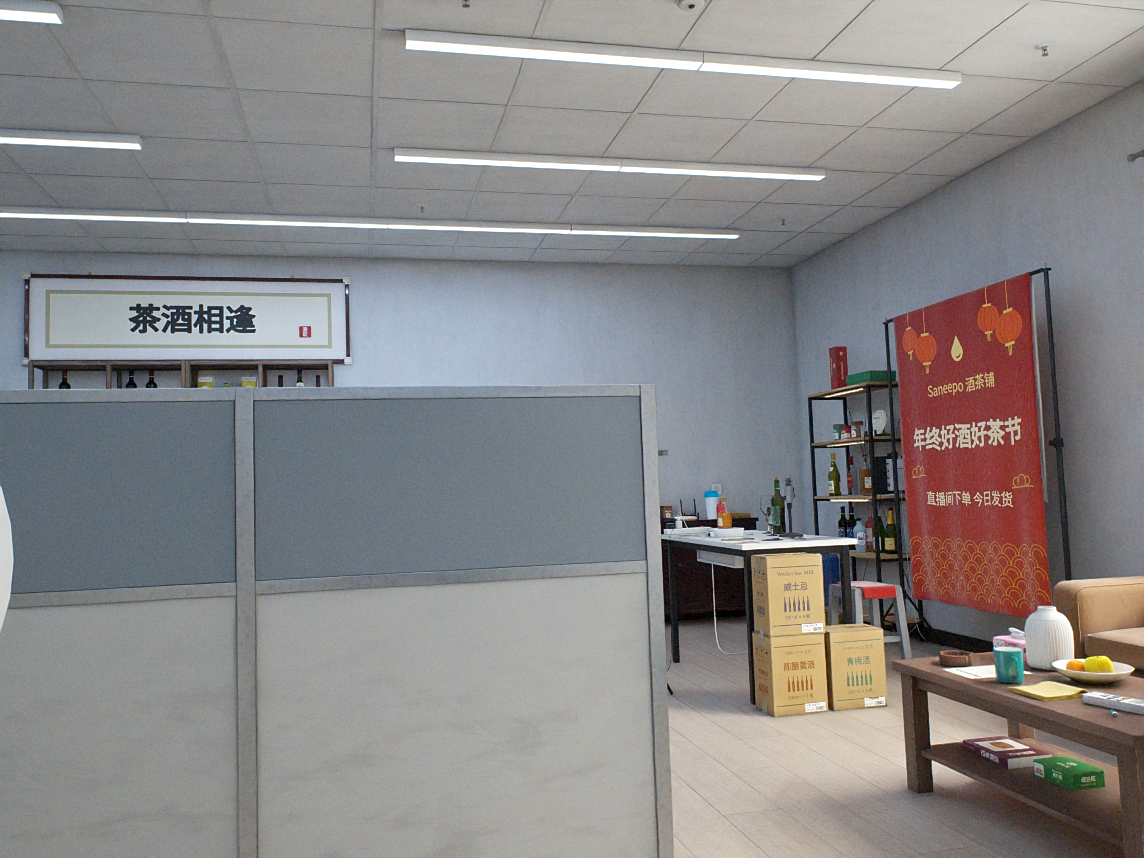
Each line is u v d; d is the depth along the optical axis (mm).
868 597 4791
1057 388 4660
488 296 6918
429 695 2165
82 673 2004
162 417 2079
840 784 3100
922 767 2991
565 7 3337
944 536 5124
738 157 4931
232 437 2109
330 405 2164
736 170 5018
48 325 6210
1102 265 4364
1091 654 3456
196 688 2053
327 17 3349
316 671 2113
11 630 1980
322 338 6606
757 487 7282
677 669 5142
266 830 2062
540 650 2231
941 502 5141
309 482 2139
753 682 4265
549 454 2272
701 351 7267
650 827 2257
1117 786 2581
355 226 5779
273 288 6558
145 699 2028
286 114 4179
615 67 3826
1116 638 3372
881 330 6219
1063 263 4605
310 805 2087
